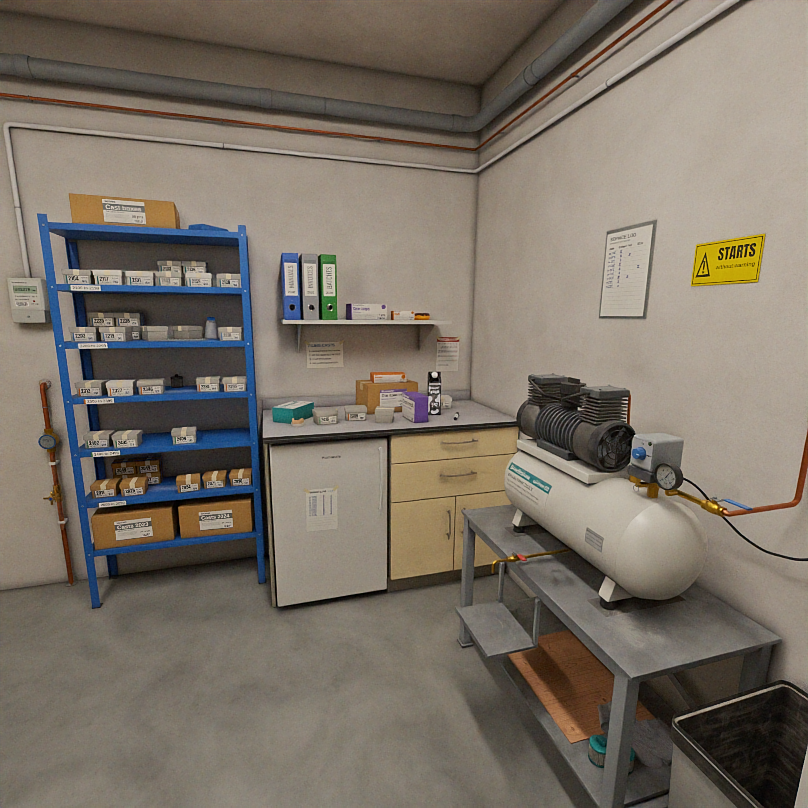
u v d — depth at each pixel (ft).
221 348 8.129
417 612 7.364
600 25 5.296
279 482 6.867
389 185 8.403
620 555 3.921
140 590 7.899
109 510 7.440
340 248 8.373
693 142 4.473
